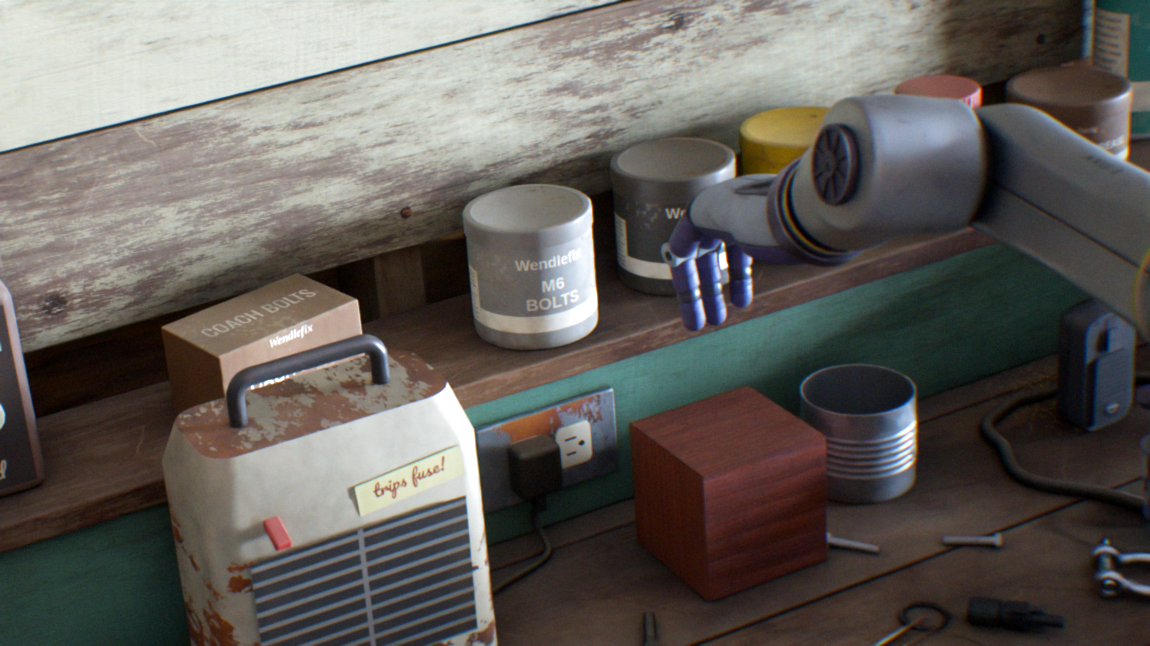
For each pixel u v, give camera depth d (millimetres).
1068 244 950
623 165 1474
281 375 1220
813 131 1490
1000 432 1503
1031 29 1644
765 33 1540
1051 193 964
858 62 1584
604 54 1489
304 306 1367
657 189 1436
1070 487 1403
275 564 1198
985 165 1007
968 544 1368
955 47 1618
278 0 1373
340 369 1278
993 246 1544
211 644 1254
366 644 1246
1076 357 1462
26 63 1317
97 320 1398
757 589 1350
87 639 1339
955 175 1004
